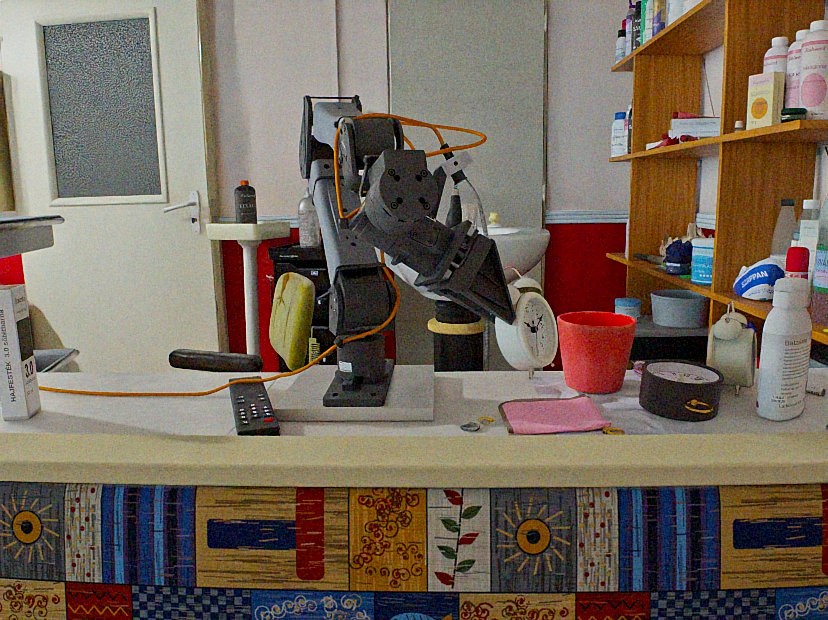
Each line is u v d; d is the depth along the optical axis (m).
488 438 0.653
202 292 2.853
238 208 2.664
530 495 0.596
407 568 0.596
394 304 0.812
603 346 0.823
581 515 0.591
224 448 0.637
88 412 0.813
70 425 0.766
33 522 0.616
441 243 0.695
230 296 2.941
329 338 2.552
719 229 1.639
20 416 0.784
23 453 0.627
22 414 0.784
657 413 0.755
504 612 0.591
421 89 2.650
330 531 0.601
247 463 0.601
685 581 0.584
